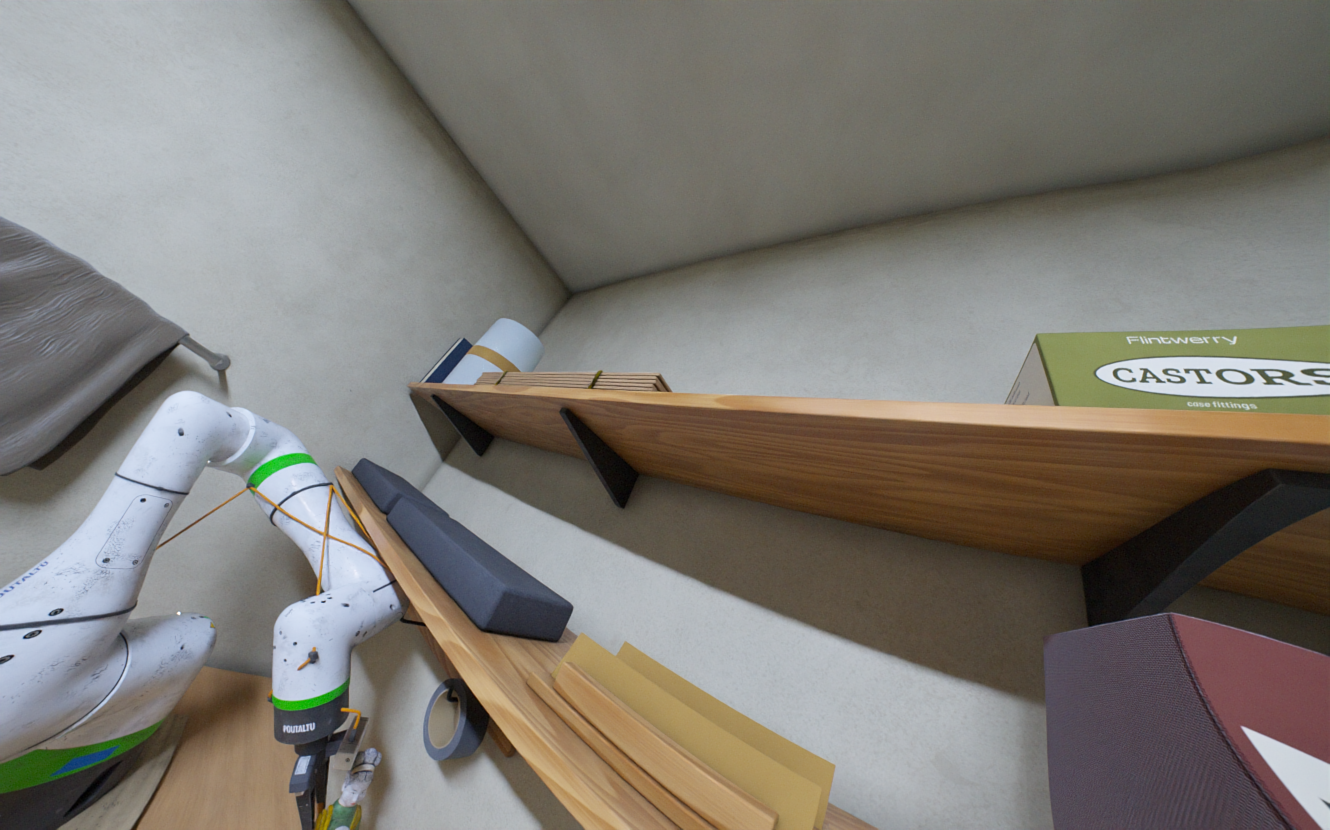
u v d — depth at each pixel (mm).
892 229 777
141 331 537
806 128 727
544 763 199
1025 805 210
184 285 636
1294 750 97
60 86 468
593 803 172
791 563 443
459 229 1184
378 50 918
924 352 538
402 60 946
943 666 302
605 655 299
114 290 498
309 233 837
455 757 415
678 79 748
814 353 658
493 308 1306
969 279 579
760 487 463
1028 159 582
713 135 822
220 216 680
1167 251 407
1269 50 360
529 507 780
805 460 345
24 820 320
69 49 473
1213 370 164
